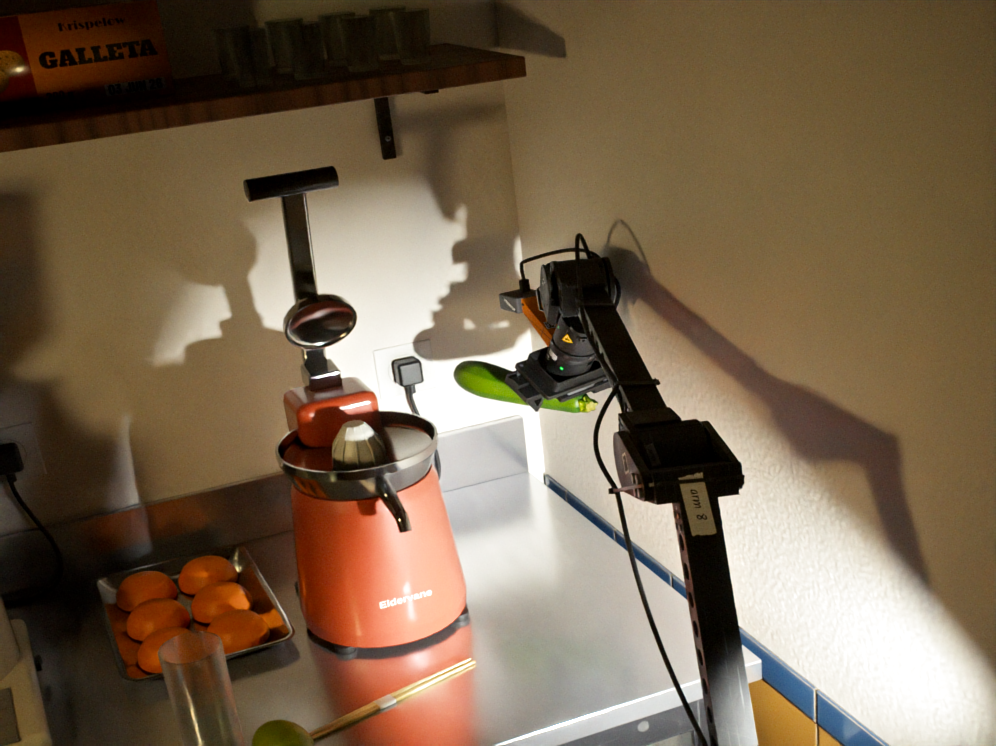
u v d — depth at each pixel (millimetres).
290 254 1520
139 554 1786
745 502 1459
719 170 1323
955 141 1005
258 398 1785
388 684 1476
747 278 1329
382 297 1801
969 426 1079
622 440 1163
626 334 1371
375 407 1579
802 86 1161
